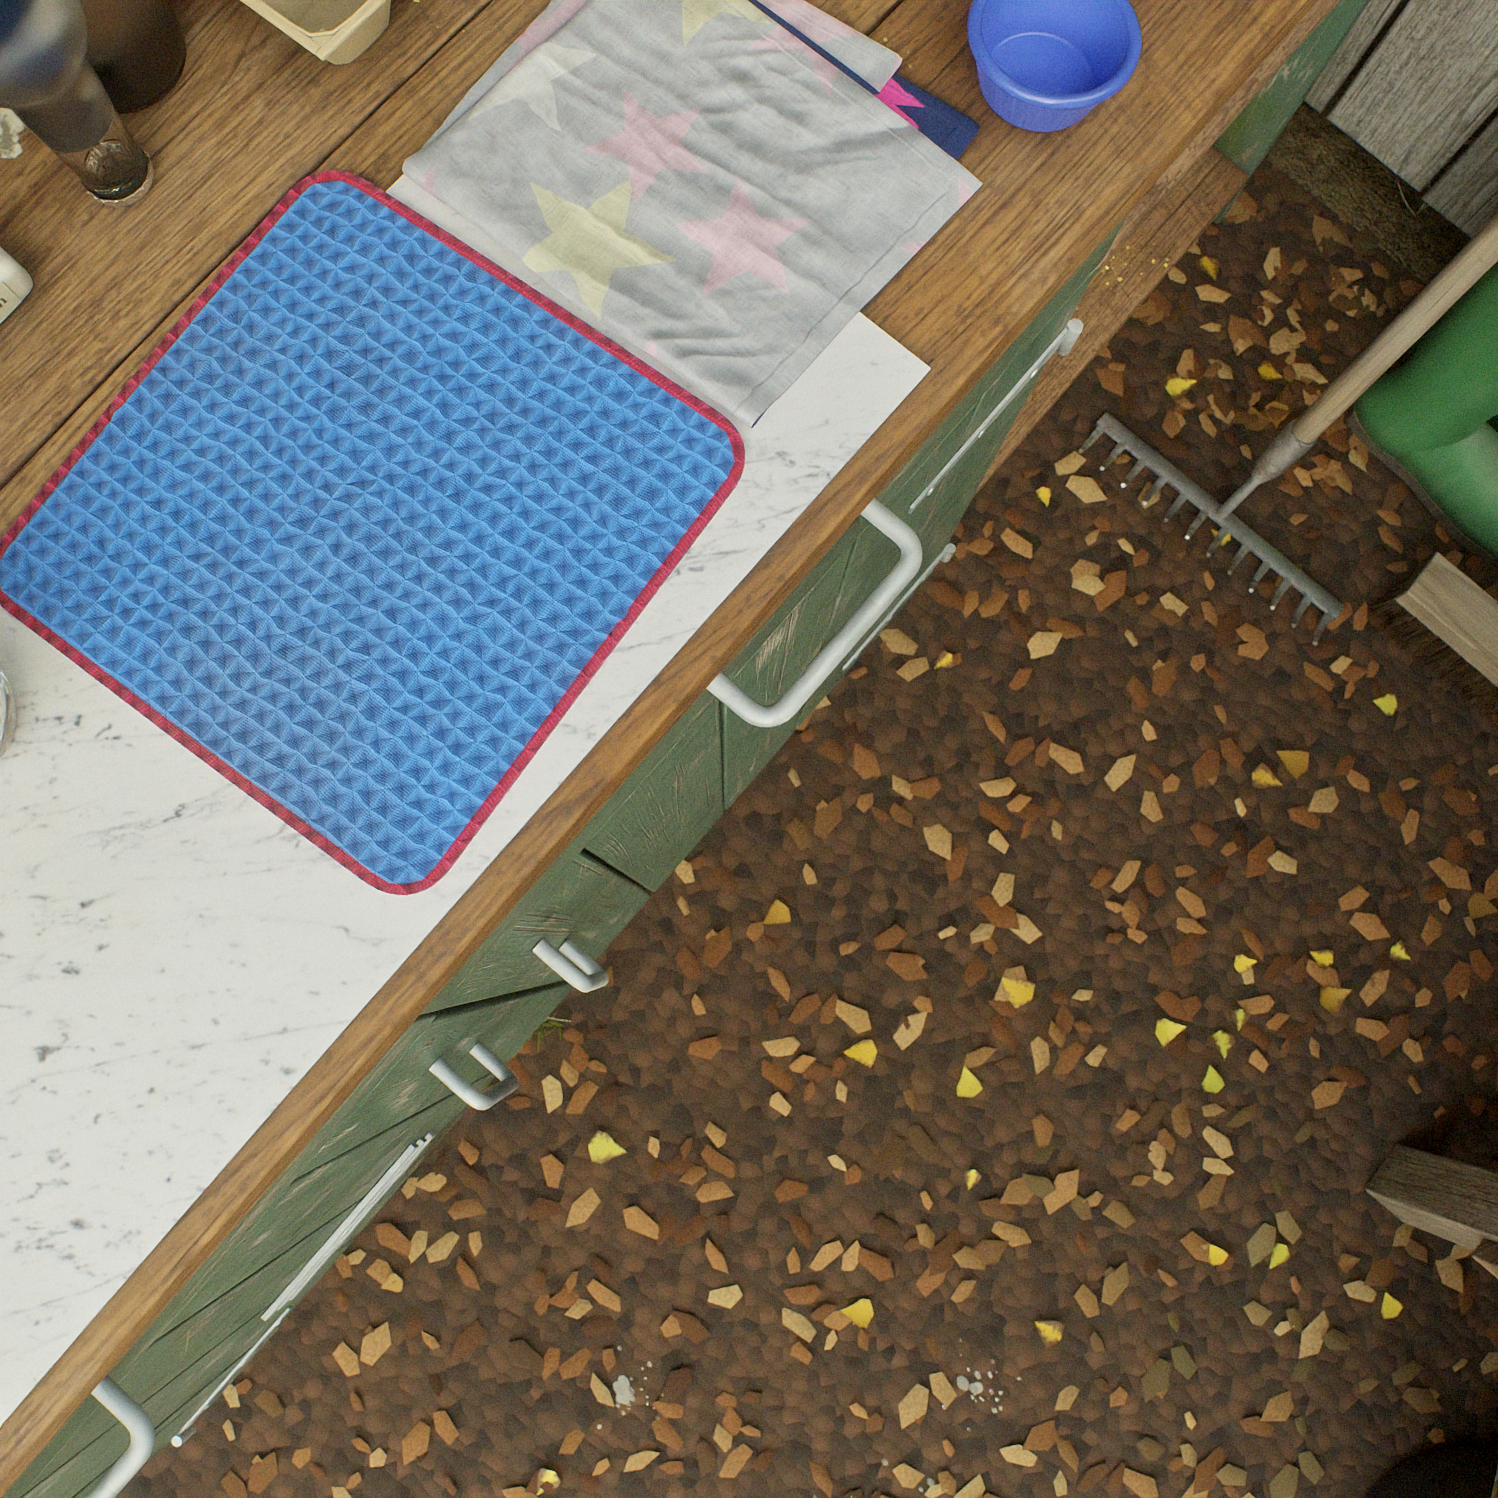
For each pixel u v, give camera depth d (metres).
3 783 0.464
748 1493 1.260
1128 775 1.369
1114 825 1.364
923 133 0.510
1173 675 1.386
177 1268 0.444
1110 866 1.358
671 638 0.477
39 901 0.458
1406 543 1.417
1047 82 0.512
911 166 0.506
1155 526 1.413
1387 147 1.402
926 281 0.503
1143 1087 1.325
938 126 0.510
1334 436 1.427
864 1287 1.291
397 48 0.514
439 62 0.513
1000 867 1.355
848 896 1.348
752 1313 1.285
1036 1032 1.332
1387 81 1.329
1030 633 1.392
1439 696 1.392
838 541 0.616
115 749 0.467
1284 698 1.388
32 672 0.470
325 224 0.496
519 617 0.474
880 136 0.507
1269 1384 1.284
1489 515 1.353
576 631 0.474
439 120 0.509
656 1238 1.290
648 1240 1.294
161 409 0.483
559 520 0.480
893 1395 1.276
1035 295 0.503
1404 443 1.369
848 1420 1.272
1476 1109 1.325
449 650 0.472
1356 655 1.397
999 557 1.397
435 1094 0.878
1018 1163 1.312
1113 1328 1.290
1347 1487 1.270
